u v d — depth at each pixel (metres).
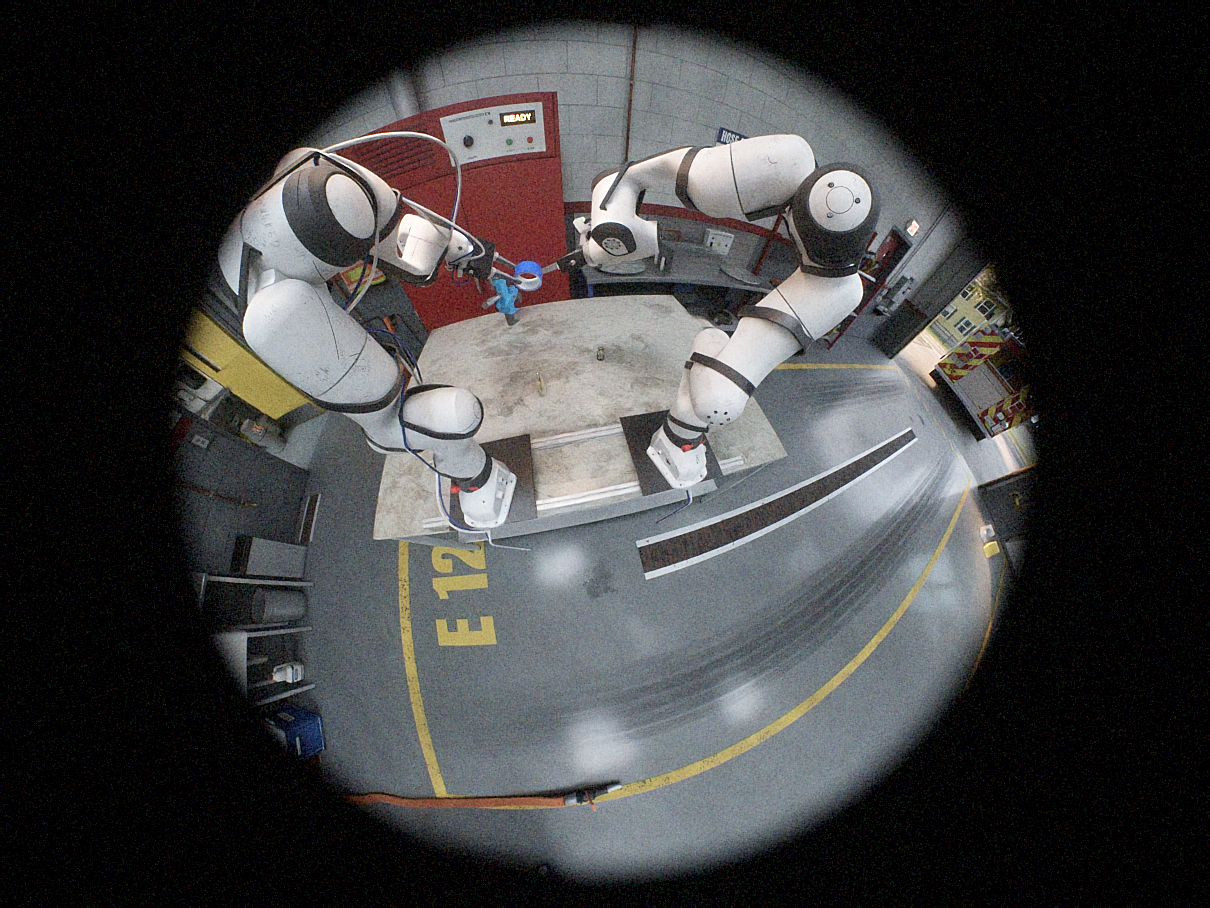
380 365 0.205
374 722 0.614
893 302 2.231
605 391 0.871
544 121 0.505
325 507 1.311
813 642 0.981
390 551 1.230
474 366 0.942
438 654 0.955
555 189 0.821
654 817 0.471
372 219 0.113
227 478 0.596
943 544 1.149
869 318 2.731
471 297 1.269
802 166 0.115
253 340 0.072
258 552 0.669
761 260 1.831
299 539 1.127
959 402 2.220
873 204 0.080
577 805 0.527
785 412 1.937
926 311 1.951
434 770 0.537
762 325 0.277
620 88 0.545
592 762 0.696
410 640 0.965
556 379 0.898
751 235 1.596
